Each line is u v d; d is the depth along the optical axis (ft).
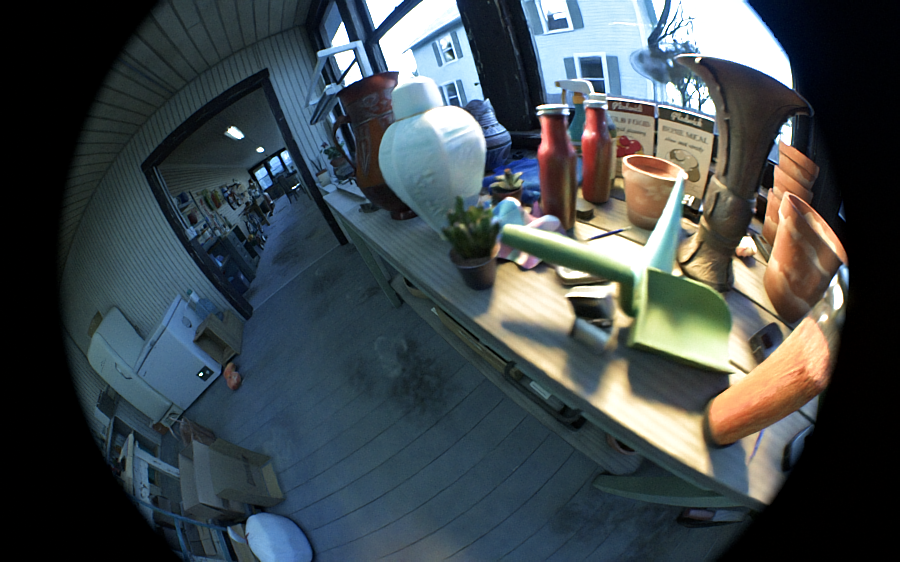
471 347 2.983
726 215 0.363
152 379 2.098
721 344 0.354
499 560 1.085
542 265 0.899
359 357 4.127
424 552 1.306
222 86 2.881
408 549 1.348
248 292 8.058
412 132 0.750
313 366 4.165
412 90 0.708
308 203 17.352
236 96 3.495
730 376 0.272
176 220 3.445
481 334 0.826
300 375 4.030
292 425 3.088
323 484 2.178
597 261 0.527
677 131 0.758
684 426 0.282
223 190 11.878
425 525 1.662
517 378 2.404
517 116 2.083
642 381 0.442
